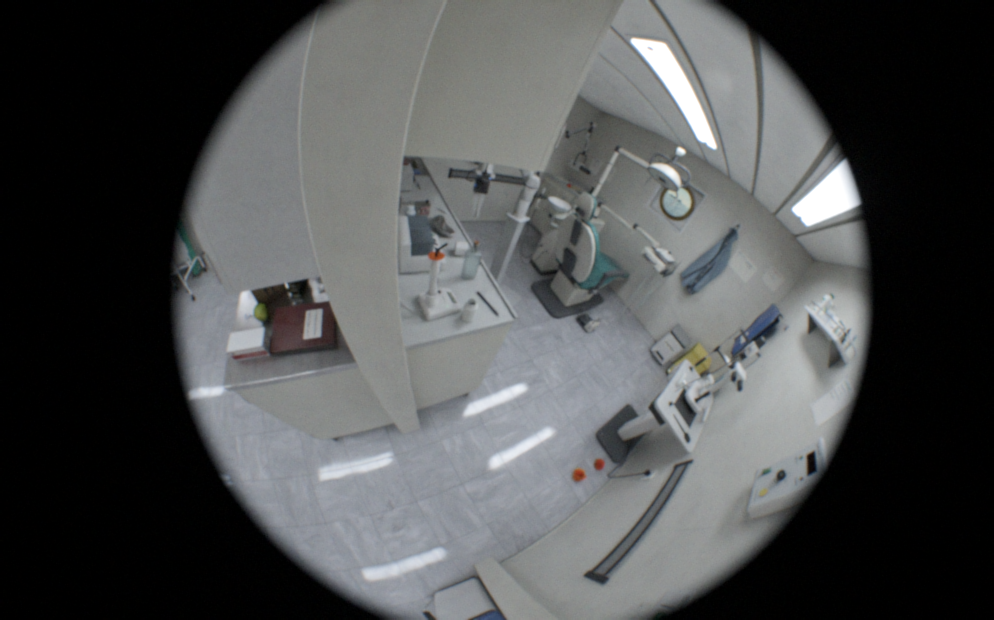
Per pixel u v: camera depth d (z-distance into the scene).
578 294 2.293
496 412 1.412
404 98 0.154
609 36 0.528
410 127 0.248
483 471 1.097
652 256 1.880
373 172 0.196
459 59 0.197
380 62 0.110
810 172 0.335
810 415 0.271
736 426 0.693
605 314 2.607
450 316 0.780
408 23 0.089
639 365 2.198
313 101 0.099
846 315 0.288
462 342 0.810
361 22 0.065
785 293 1.214
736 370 0.782
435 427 1.196
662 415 0.967
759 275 1.452
